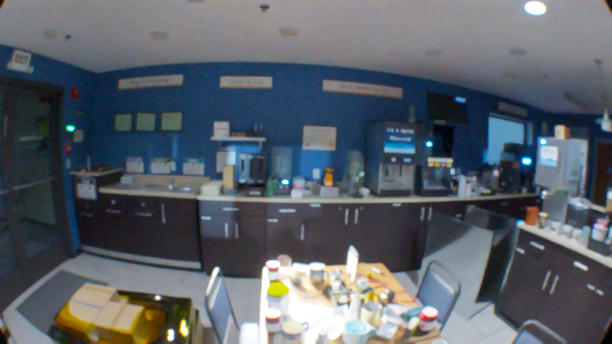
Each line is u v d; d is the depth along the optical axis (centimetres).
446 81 322.4
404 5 143.6
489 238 174.2
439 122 281.7
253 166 286.6
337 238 266.6
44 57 157.6
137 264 261.8
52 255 192.9
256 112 309.5
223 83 299.2
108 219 245.1
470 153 346.9
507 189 305.2
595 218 111.3
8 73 99.1
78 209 238.7
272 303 103.0
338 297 117.5
